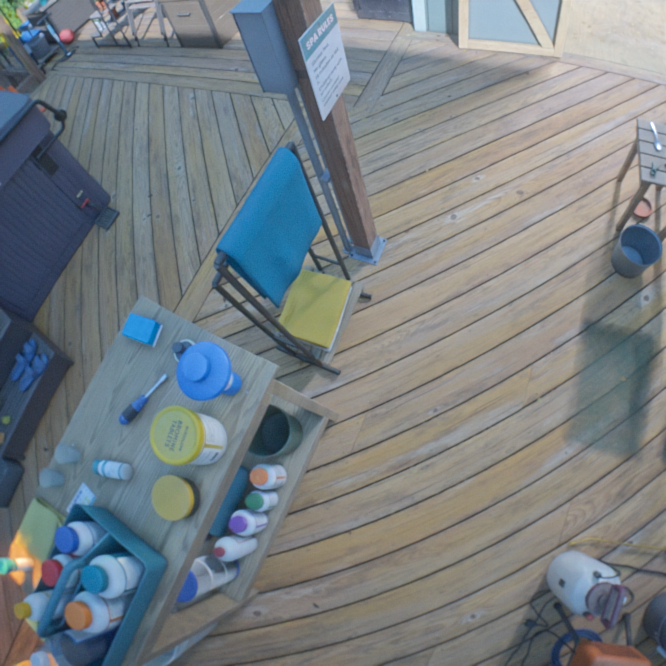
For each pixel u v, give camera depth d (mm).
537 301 1716
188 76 3282
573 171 2103
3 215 1757
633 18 2938
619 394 1390
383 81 2793
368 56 3005
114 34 4296
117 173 2680
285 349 1630
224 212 2301
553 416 1403
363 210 1694
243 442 796
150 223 2338
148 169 2643
